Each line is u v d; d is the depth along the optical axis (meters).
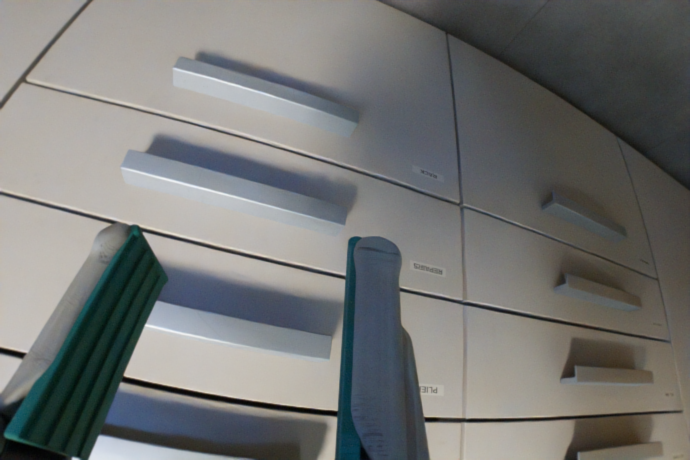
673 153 0.858
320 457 0.259
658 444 0.379
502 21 0.624
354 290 0.077
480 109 0.512
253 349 0.256
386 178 0.390
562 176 0.539
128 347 0.085
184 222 0.287
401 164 0.404
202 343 0.259
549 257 0.449
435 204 0.401
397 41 0.500
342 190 0.360
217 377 0.254
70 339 0.065
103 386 0.075
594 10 0.559
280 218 0.314
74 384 0.065
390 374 0.064
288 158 0.350
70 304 0.070
